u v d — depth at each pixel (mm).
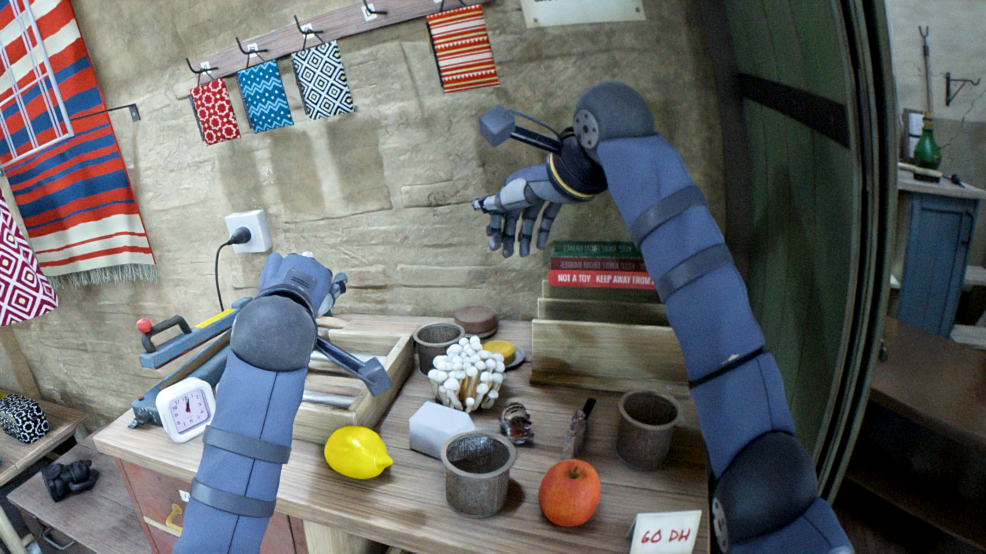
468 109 669
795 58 135
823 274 168
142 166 1231
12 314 1368
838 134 99
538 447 496
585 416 477
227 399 411
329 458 578
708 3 298
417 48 675
